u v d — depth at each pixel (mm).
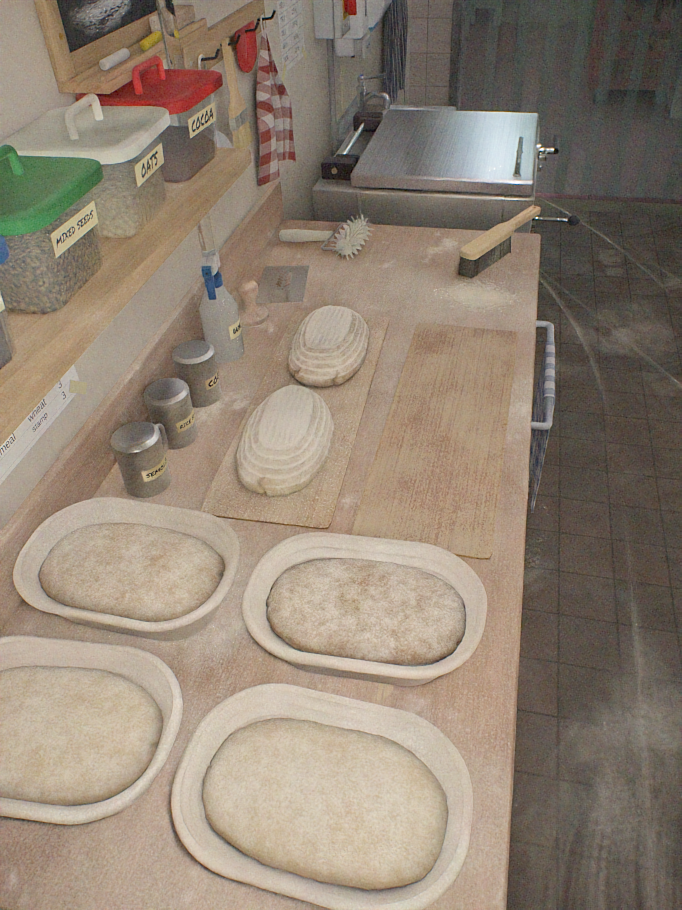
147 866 716
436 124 2133
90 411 1123
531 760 1663
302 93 1987
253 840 661
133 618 867
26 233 660
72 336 712
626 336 2983
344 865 641
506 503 1075
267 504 1083
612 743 1686
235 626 927
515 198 1802
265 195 1746
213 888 699
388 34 2864
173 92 954
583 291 3276
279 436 1098
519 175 1803
